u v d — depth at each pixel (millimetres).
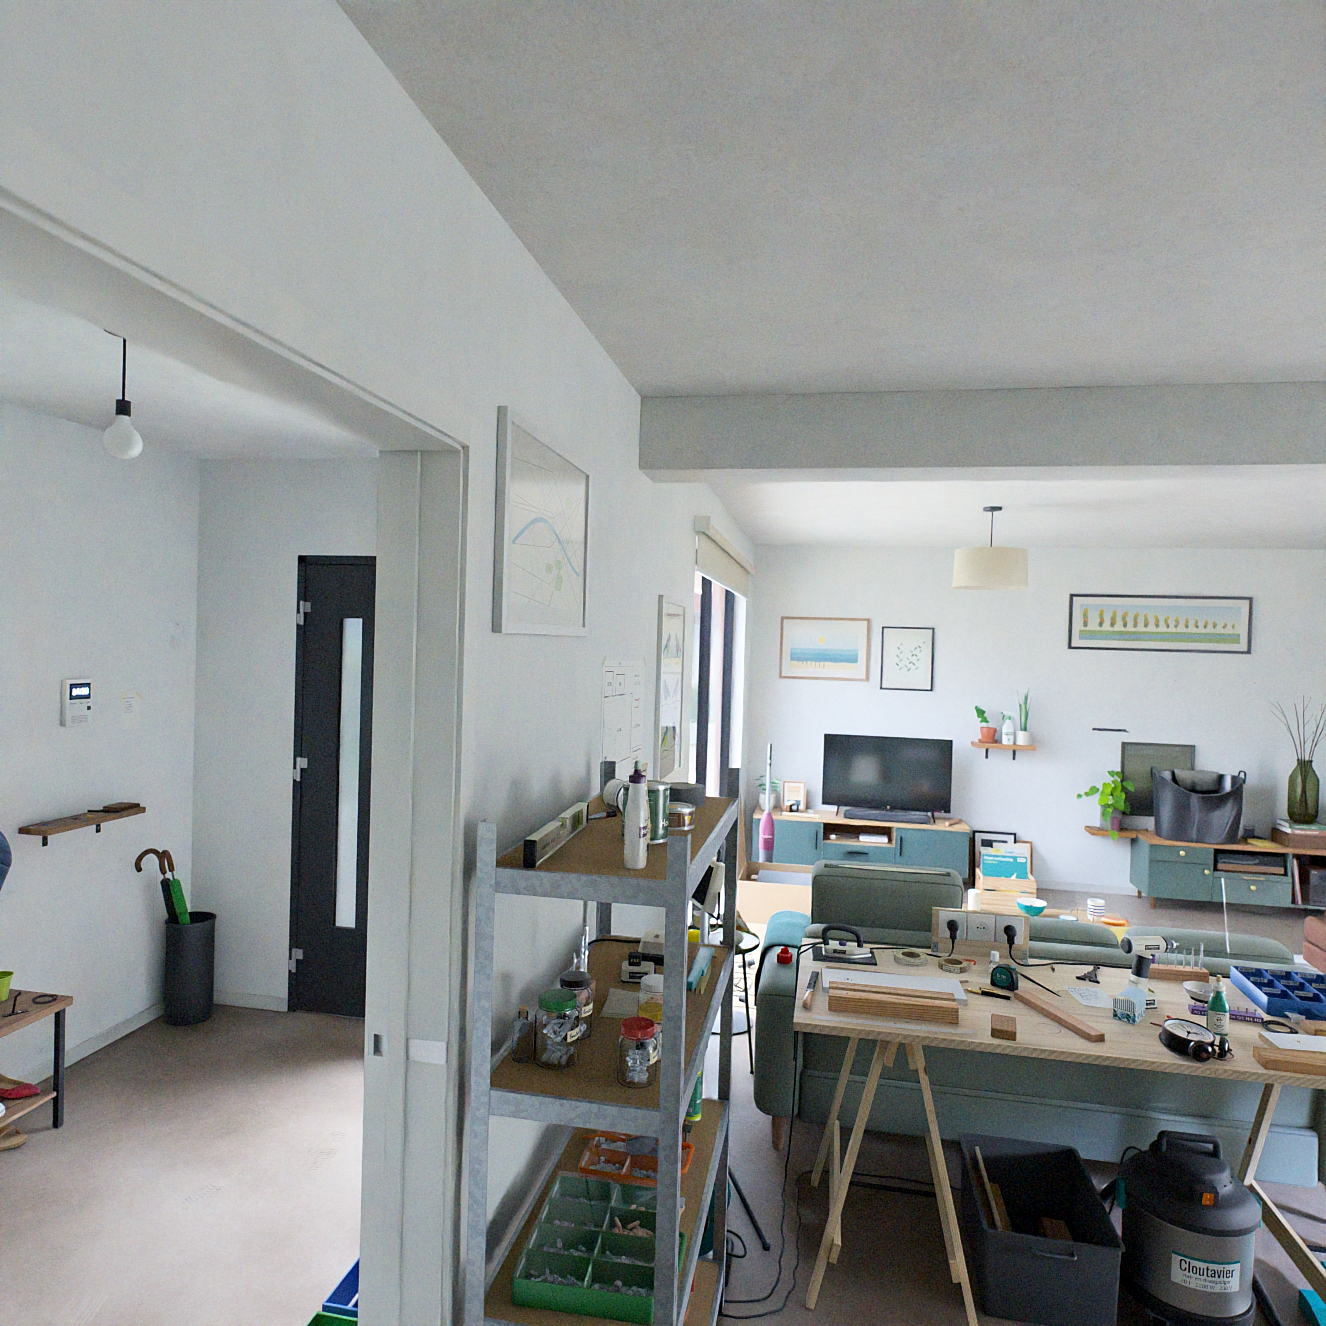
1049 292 2018
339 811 4212
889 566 7087
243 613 4274
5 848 3206
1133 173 1511
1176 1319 2339
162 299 898
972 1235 2653
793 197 1625
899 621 7077
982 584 4875
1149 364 2495
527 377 1904
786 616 7226
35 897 3493
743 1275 2560
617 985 2123
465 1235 1718
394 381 1314
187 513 4242
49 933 3561
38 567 3459
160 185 871
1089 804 6821
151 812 4078
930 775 6828
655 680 3389
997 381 2693
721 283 2022
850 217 1694
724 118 1387
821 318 2219
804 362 2567
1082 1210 2700
